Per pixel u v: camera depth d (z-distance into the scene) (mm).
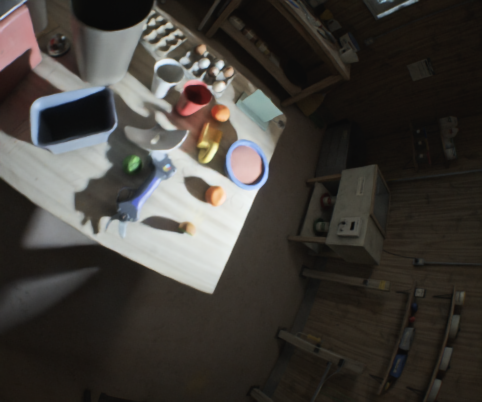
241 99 826
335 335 1707
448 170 1523
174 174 664
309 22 1295
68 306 1018
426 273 1342
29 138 410
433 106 1672
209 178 735
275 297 2000
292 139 2298
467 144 1391
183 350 1427
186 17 1620
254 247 1887
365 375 1251
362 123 2498
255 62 2085
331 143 2509
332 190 2447
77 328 1025
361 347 1444
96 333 1092
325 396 1365
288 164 2221
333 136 2544
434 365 871
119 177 566
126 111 580
